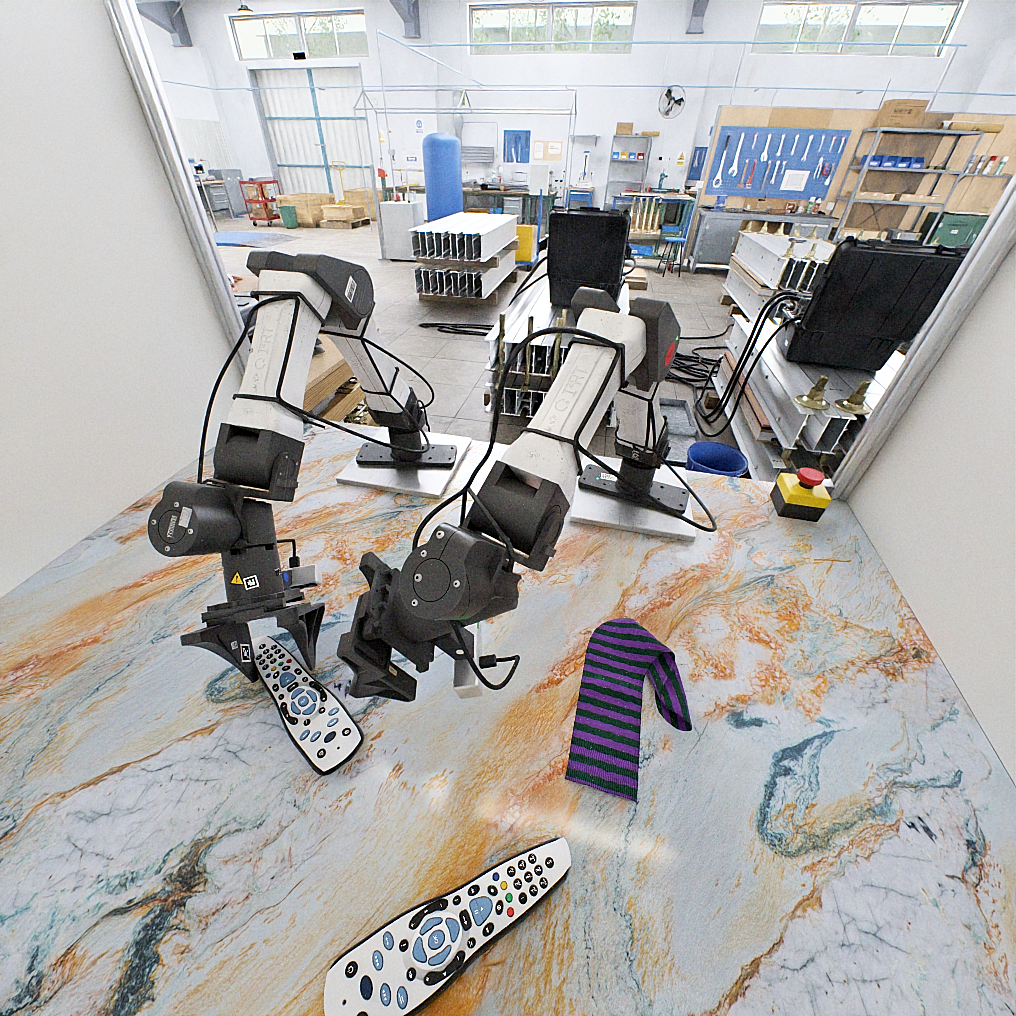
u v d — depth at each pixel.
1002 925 0.361
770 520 0.775
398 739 0.475
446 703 0.507
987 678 0.495
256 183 9.291
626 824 0.417
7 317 0.567
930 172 5.798
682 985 0.334
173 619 0.588
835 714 0.504
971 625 0.527
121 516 0.750
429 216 6.422
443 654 0.557
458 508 0.785
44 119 0.567
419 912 0.345
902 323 1.947
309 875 0.382
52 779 0.434
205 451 0.910
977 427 0.563
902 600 0.638
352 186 11.885
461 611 0.319
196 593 0.624
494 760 0.460
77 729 0.473
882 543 0.706
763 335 2.617
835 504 0.815
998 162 5.591
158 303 0.762
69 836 0.398
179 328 0.809
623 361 0.401
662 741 0.478
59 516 0.665
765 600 0.634
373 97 10.284
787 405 2.022
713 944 0.352
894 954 0.348
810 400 1.865
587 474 0.835
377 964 0.321
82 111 0.606
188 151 10.402
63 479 0.663
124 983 0.327
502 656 0.556
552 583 0.652
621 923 0.362
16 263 0.566
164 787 0.433
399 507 0.784
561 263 2.749
